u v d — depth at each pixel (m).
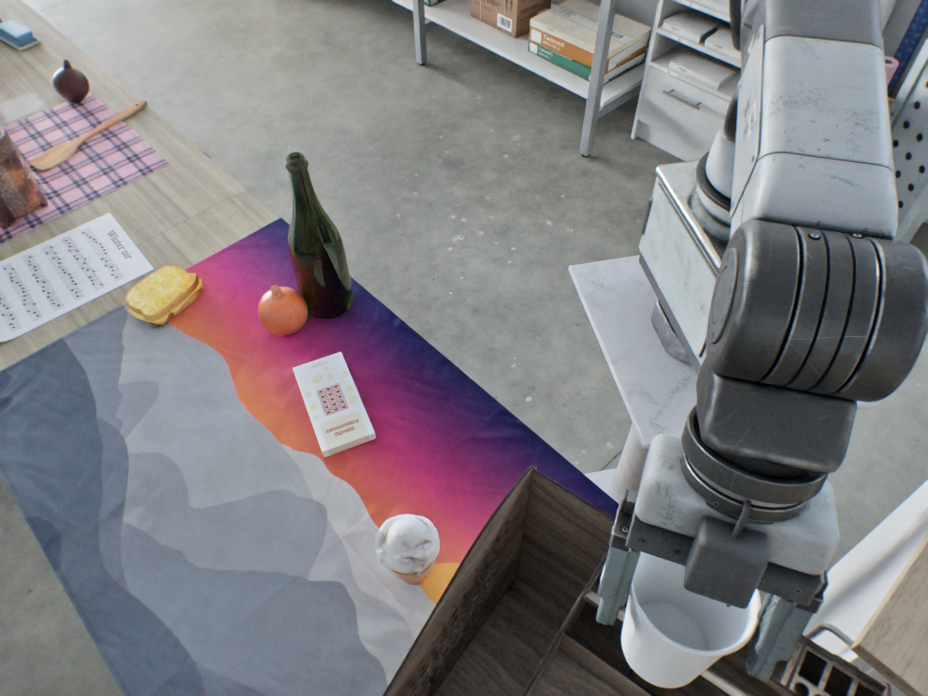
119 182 1.407
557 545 0.716
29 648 1.688
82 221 1.332
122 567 0.890
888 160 0.307
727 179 0.865
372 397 1.053
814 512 0.337
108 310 1.181
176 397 1.060
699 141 2.744
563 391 2.149
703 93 2.613
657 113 2.823
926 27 2.204
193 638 0.832
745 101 0.378
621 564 0.394
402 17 3.754
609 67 2.803
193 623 0.843
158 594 0.866
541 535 0.725
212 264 1.247
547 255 2.540
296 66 3.443
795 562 0.338
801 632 0.370
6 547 1.856
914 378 2.155
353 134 3.056
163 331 1.147
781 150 0.313
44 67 1.714
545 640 0.803
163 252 1.271
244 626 0.840
